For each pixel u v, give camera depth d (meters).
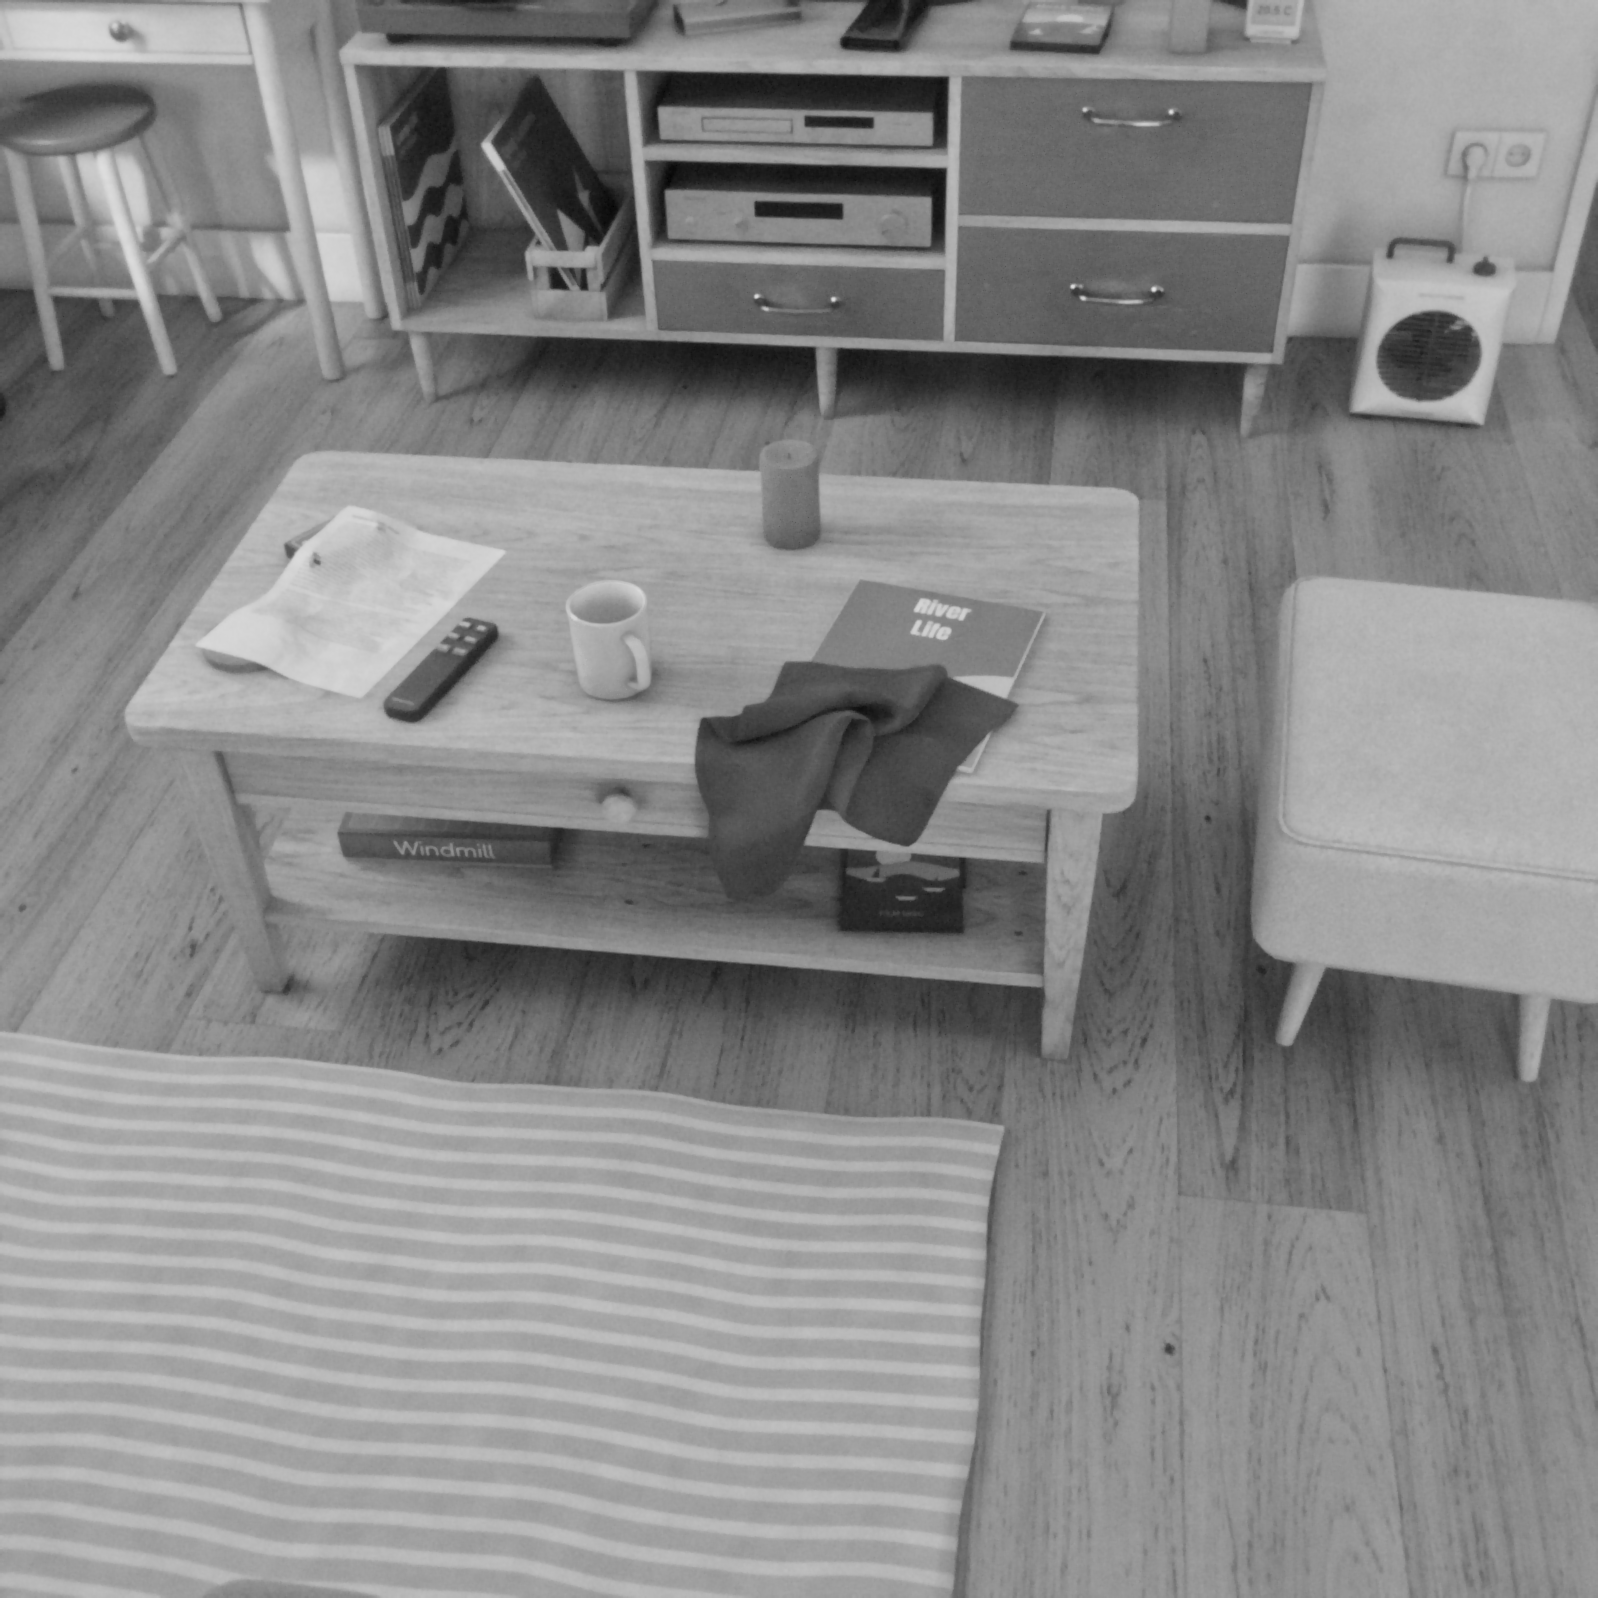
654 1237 1.884
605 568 2.068
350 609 2.020
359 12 2.836
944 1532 1.629
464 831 2.119
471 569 2.074
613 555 2.088
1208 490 2.976
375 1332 1.808
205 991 2.180
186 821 2.420
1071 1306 1.814
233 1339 1.807
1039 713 1.842
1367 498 2.942
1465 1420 1.708
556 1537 1.641
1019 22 2.830
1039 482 3.011
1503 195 3.176
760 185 2.967
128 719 1.880
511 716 1.864
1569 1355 1.756
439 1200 1.928
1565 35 2.998
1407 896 1.823
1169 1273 1.840
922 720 1.826
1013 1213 1.901
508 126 3.051
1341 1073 2.032
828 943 2.026
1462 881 1.796
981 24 2.871
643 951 2.042
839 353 3.380
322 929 2.255
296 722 1.867
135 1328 1.820
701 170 3.022
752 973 2.176
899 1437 1.700
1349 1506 1.647
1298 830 1.831
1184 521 2.907
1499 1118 1.977
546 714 1.865
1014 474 3.032
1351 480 2.986
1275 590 2.752
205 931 2.259
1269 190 2.803
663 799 1.892
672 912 2.071
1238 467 3.028
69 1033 2.135
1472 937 1.837
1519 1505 1.643
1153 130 2.770
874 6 2.879
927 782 1.766
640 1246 1.876
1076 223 2.878
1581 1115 1.977
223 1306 1.837
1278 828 1.844
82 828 2.415
